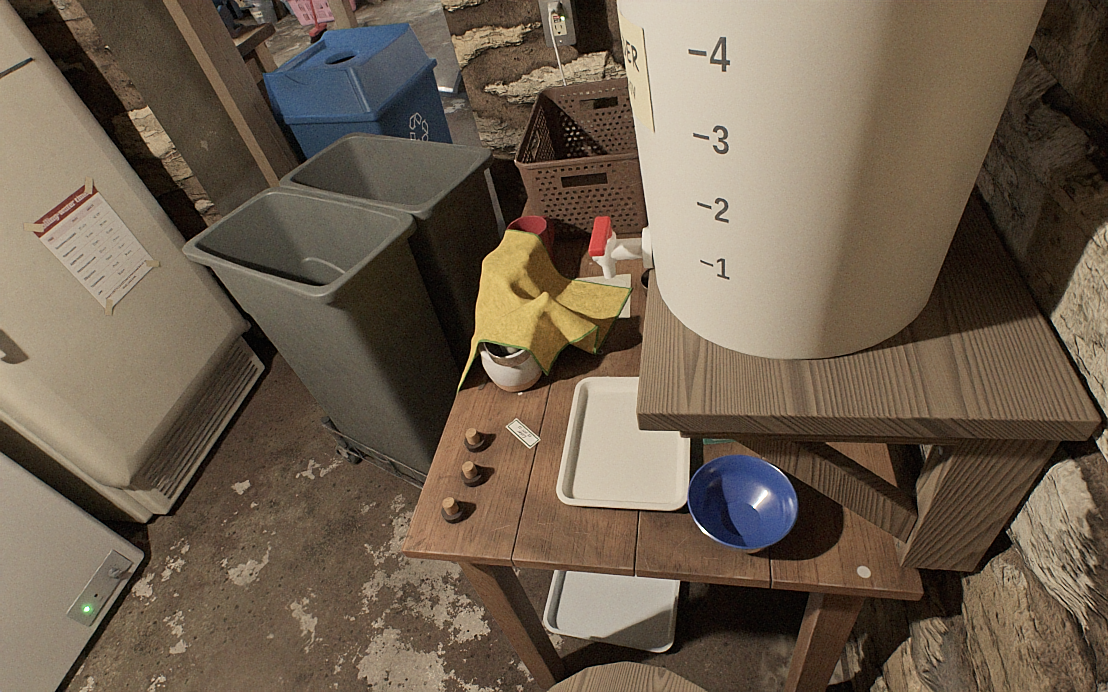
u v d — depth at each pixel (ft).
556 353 3.210
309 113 7.453
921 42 1.089
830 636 2.935
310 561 5.658
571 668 4.574
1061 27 1.595
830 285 1.515
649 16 1.278
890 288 1.551
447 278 4.679
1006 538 2.071
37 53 4.906
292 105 7.472
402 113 7.715
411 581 5.323
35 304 4.864
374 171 5.454
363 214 4.329
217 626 5.367
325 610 5.282
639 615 4.742
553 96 4.604
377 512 5.907
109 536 5.560
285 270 5.090
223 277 4.449
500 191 5.895
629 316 3.528
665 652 4.530
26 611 4.880
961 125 1.250
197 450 6.587
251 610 5.415
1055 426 1.481
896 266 1.497
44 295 4.930
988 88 1.214
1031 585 1.904
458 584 5.221
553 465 2.894
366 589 5.350
